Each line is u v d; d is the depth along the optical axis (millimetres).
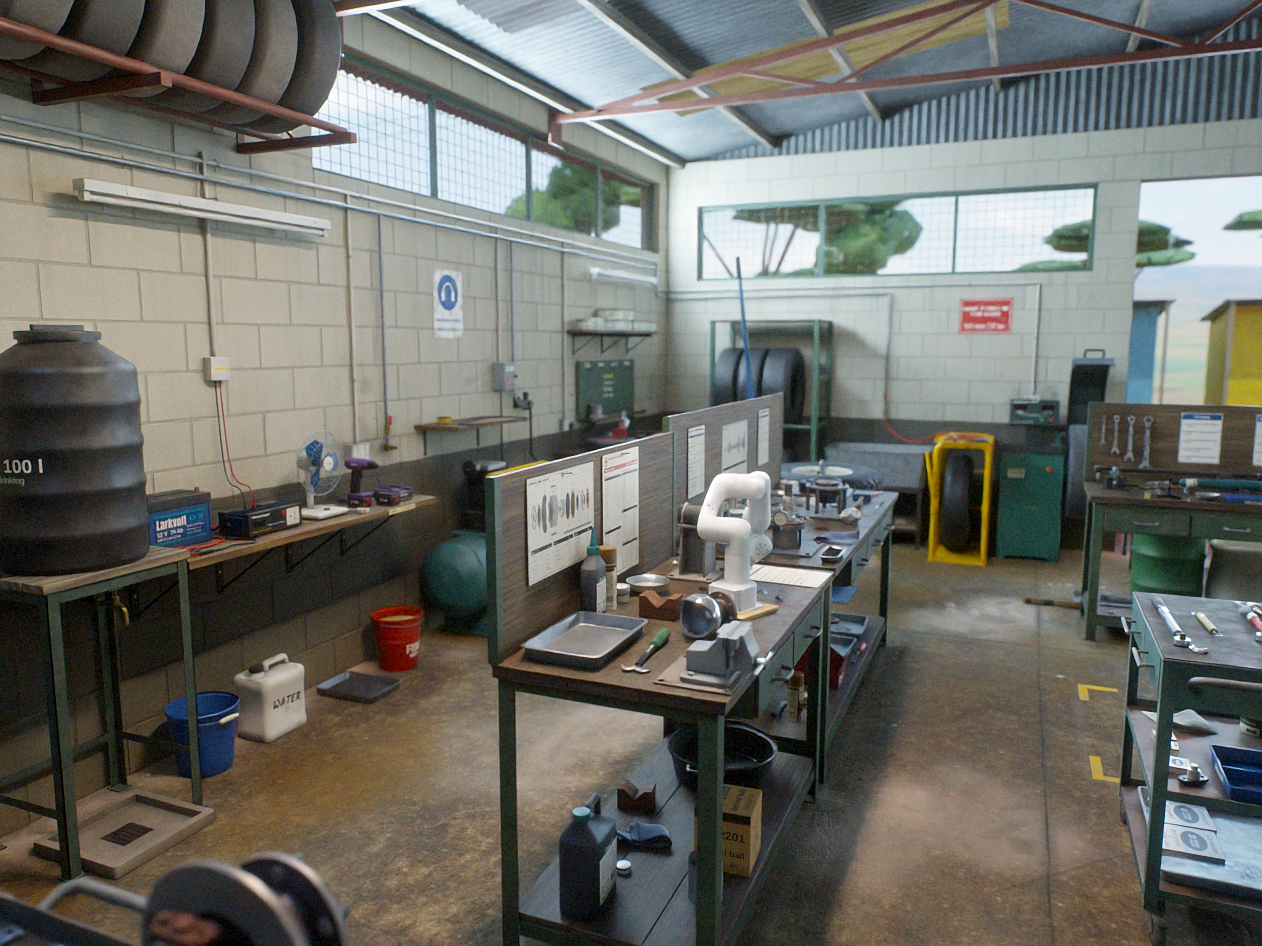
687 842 2868
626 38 5305
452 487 5629
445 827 3257
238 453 4065
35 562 2891
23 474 2853
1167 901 2831
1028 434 7509
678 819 3006
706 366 8756
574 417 7129
